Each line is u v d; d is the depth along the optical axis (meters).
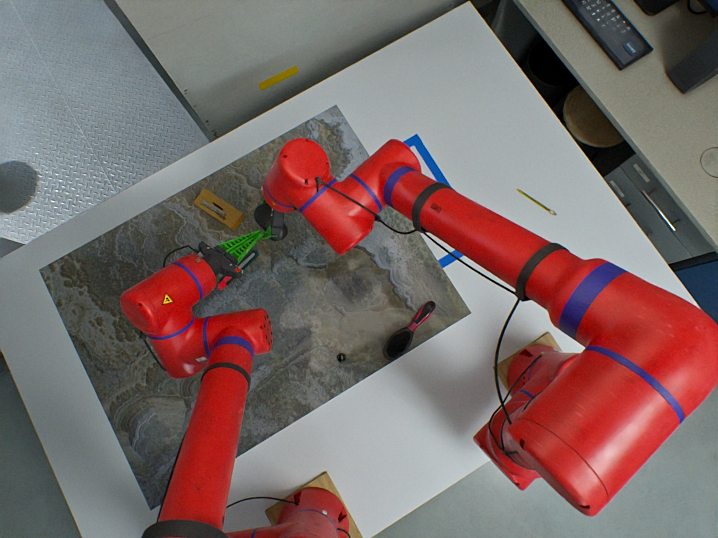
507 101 1.450
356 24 1.559
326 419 1.277
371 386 1.292
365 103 1.459
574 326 0.553
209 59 1.421
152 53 1.414
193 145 2.274
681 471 1.944
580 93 1.797
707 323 0.477
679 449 1.961
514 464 0.908
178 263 0.909
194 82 1.487
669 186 1.408
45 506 1.967
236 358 0.833
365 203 0.848
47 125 2.311
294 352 1.313
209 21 1.286
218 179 1.418
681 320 0.476
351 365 1.303
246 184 1.413
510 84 1.461
